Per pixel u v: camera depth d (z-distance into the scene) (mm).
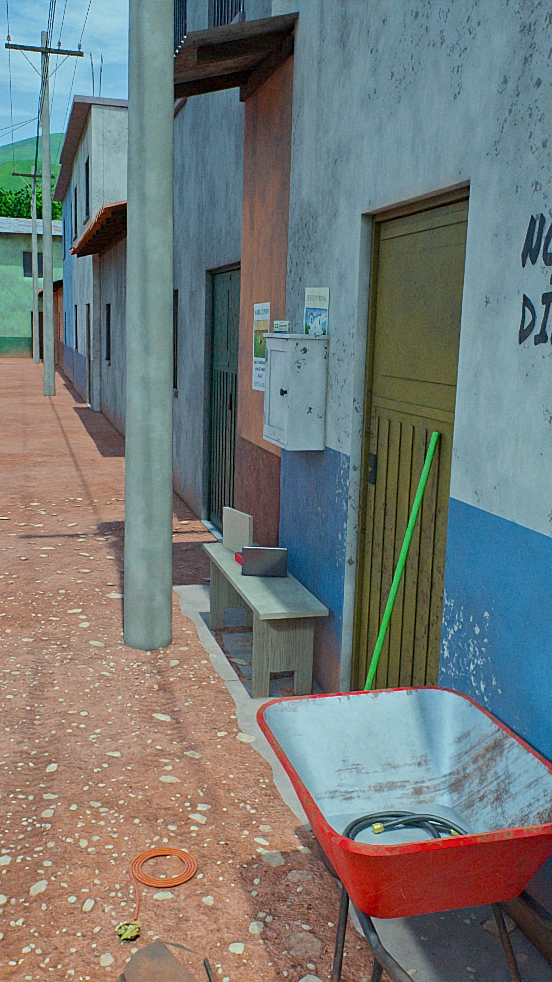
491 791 2263
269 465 4850
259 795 3119
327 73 3832
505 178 2447
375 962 1819
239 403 5498
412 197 3038
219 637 4695
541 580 2312
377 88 3305
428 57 2889
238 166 6030
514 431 2428
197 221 7440
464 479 2707
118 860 2716
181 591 5494
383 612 3532
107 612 5054
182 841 2833
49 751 3405
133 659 4363
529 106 2328
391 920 2474
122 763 3317
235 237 6151
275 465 4735
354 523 3721
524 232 2359
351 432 3646
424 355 3116
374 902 1891
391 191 3194
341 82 3674
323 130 3891
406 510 3281
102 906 2503
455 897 1939
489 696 2588
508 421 2457
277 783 3203
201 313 7351
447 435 2970
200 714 3762
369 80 3379
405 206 3207
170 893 2564
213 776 3241
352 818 2311
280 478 4643
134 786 3152
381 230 3477
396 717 2498
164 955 2305
